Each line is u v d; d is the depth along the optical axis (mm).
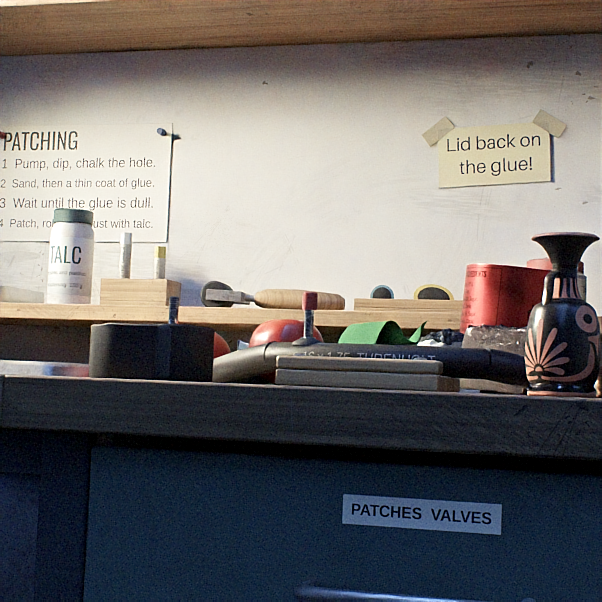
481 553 879
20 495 1067
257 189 1605
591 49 1501
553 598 863
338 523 909
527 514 872
